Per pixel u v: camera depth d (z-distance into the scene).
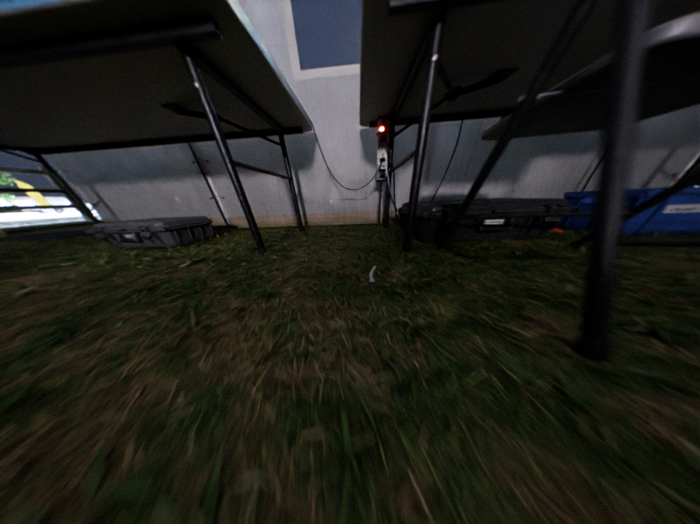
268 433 0.157
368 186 1.180
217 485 0.122
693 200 0.612
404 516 0.113
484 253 0.582
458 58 0.486
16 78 0.481
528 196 1.151
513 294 0.347
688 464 0.128
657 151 0.982
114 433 0.157
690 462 0.129
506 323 0.272
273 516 0.115
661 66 0.223
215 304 0.362
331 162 1.114
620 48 0.190
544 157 1.030
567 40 0.231
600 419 0.147
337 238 0.881
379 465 0.135
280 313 0.323
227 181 1.220
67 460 0.146
